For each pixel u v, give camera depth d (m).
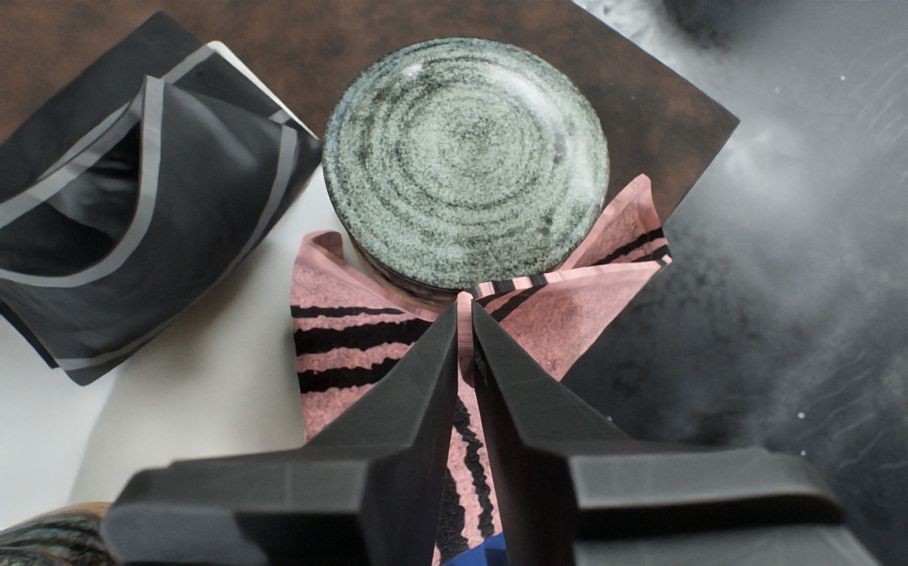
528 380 0.088
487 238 0.165
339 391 0.230
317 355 0.232
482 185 0.169
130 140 0.248
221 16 0.289
